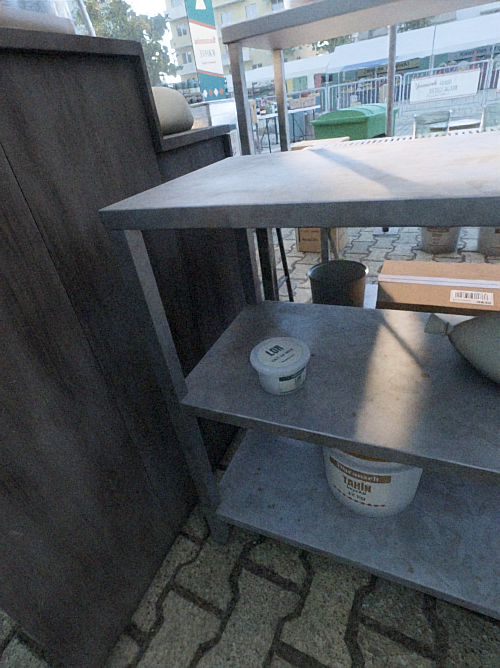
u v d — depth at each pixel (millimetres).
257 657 745
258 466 972
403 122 9592
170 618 826
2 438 521
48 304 564
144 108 705
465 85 10033
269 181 507
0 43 447
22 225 514
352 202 368
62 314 589
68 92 556
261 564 897
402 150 576
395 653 720
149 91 686
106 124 627
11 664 795
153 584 891
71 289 599
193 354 960
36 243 536
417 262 1196
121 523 772
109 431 712
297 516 840
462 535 754
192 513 1036
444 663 700
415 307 990
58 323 584
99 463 697
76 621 686
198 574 897
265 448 1019
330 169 521
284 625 786
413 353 712
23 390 542
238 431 1274
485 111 9076
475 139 570
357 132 2727
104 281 661
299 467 951
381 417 588
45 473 591
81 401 642
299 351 661
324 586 836
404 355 711
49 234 553
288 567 880
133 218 491
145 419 809
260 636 774
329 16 670
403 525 789
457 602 676
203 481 811
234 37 748
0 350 505
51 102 533
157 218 475
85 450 662
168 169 789
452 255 2233
